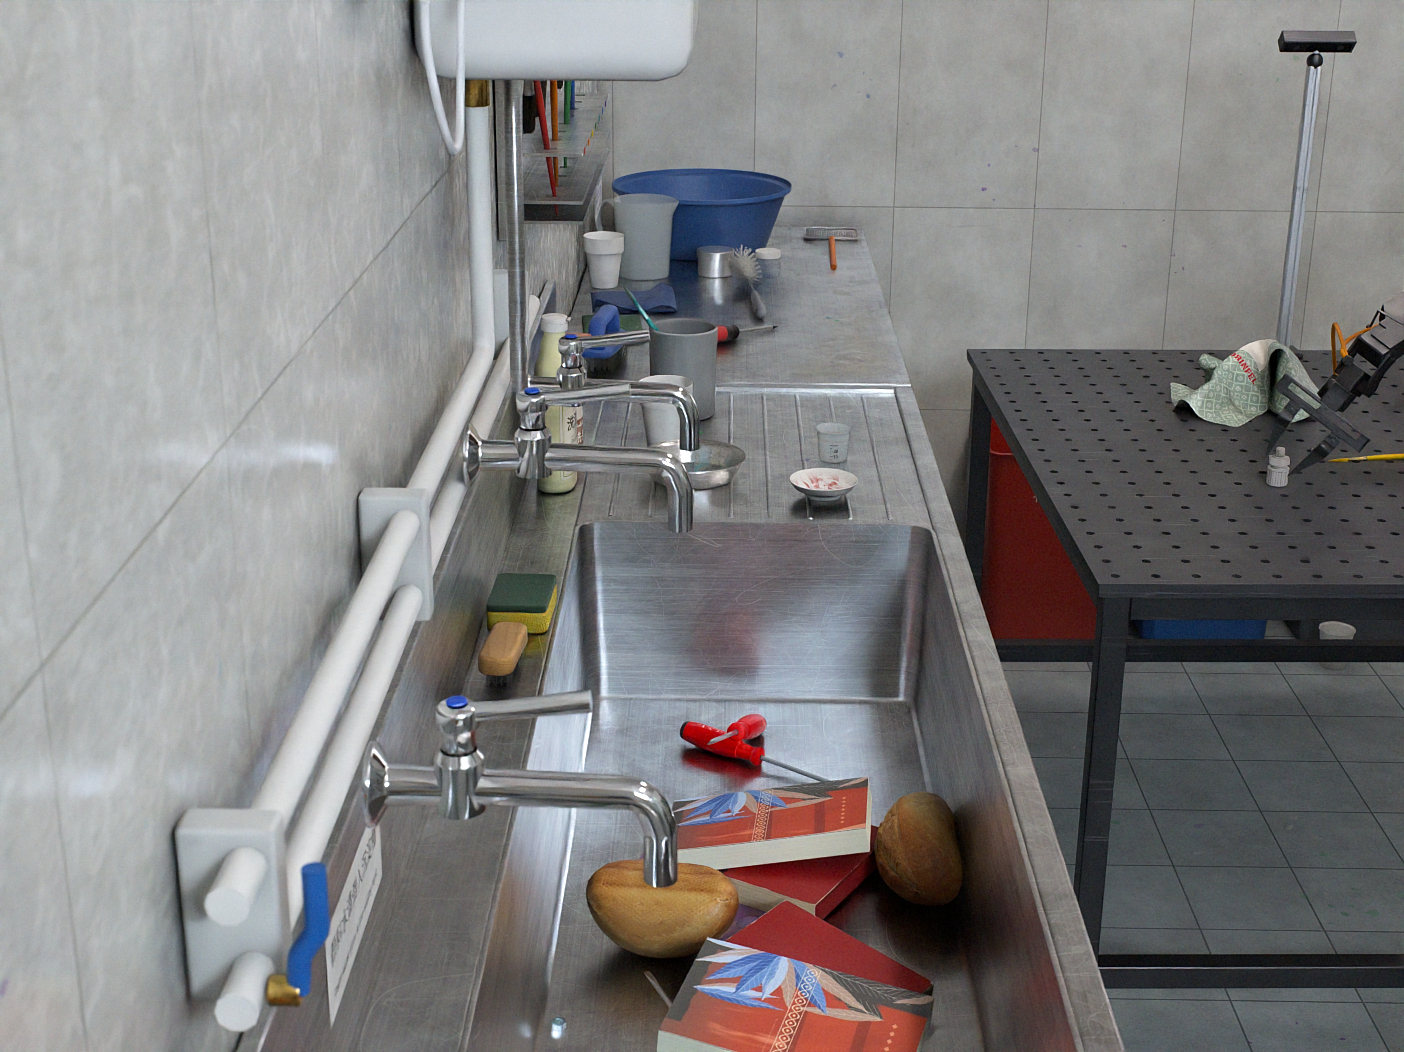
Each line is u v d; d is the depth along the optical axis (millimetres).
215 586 1036
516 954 1644
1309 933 3093
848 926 1940
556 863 1987
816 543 2377
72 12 799
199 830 955
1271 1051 2794
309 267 1260
